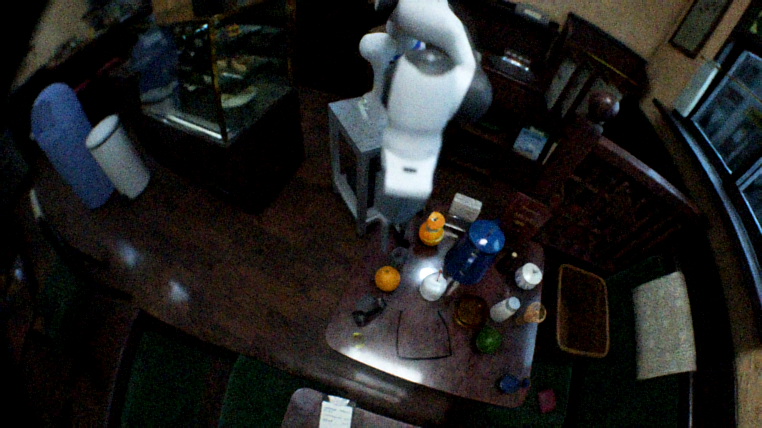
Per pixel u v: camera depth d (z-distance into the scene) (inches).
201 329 37.08
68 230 26.44
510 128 68.40
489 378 26.14
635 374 26.46
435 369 25.44
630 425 22.33
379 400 41.78
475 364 26.72
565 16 49.67
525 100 54.57
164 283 37.83
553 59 58.86
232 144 36.20
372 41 30.79
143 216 42.30
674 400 19.36
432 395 44.71
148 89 32.01
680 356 22.05
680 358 21.92
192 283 40.85
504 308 27.77
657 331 26.45
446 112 13.07
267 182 51.70
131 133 52.00
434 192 72.43
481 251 26.65
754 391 11.26
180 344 18.25
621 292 36.28
